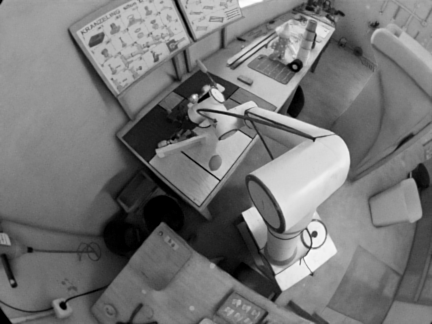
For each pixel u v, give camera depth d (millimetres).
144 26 538
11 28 164
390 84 723
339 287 1075
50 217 639
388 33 540
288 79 1004
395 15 1457
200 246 1295
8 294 153
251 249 1160
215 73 1023
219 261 1050
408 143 771
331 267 1163
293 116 1835
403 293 800
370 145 1125
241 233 1214
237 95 936
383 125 921
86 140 692
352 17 2167
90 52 436
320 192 244
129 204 1198
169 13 582
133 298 491
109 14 417
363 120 1077
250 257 1252
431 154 1465
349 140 1305
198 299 506
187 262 569
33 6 186
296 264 668
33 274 332
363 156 1243
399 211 953
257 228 750
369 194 1433
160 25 583
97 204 974
